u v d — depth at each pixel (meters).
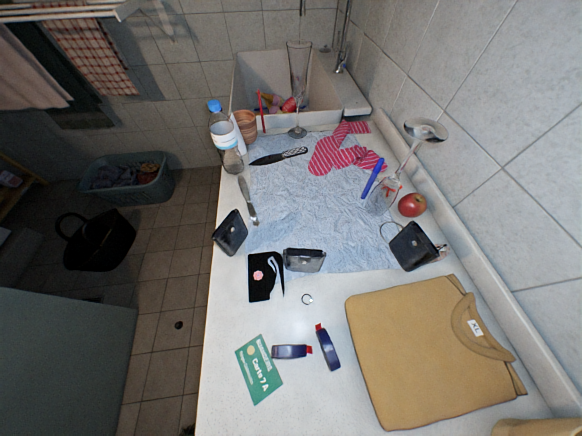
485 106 0.373
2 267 1.161
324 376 0.322
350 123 0.713
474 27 0.375
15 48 0.787
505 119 0.343
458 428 0.287
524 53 0.307
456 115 0.434
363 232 0.469
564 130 0.274
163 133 1.475
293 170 0.584
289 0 0.968
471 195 0.421
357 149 0.610
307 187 0.547
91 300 1.167
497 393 0.283
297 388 0.313
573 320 0.285
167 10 0.942
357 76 0.883
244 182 0.553
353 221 0.486
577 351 0.283
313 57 1.121
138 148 1.552
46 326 0.686
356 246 0.448
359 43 0.831
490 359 0.310
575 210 0.272
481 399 0.280
